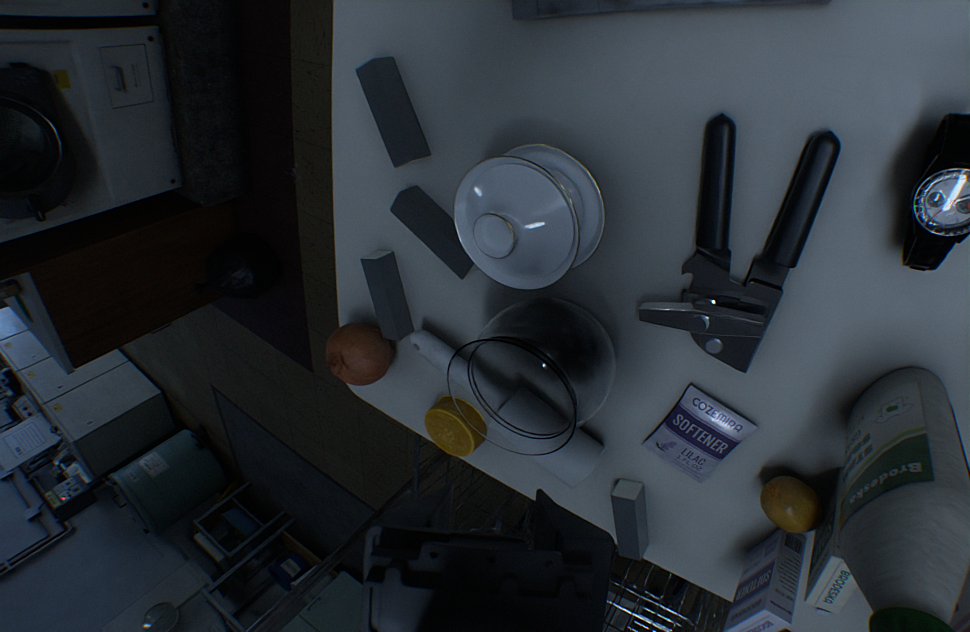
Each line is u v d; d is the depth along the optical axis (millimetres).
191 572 3782
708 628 1830
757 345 355
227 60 1774
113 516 4042
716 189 321
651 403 444
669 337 407
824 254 315
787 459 393
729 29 286
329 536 3569
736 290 349
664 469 469
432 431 592
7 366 4621
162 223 1985
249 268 2103
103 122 1586
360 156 500
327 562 875
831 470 375
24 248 1672
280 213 2090
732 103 306
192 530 4102
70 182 1473
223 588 3501
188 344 3414
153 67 1653
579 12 320
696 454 429
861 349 325
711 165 316
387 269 528
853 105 268
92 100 1525
